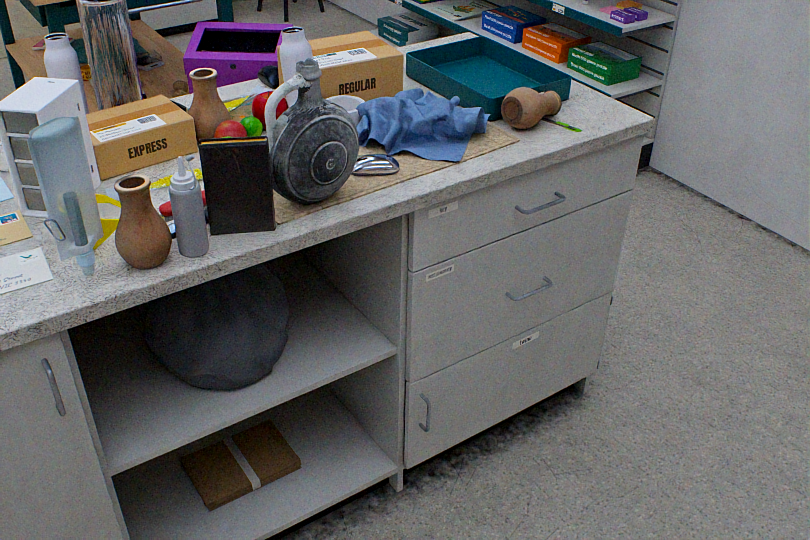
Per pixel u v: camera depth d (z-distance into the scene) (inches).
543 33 142.53
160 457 82.21
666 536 79.77
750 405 95.11
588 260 81.30
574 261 79.96
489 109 72.50
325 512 81.24
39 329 49.27
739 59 122.55
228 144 53.33
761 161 125.09
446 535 79.69
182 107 73.22
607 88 131.43
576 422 92.61
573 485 85.04
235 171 54.47
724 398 96.06
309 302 78.22
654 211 131.78
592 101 77.62
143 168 65.19
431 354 74.19
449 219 66.59
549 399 95.65
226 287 65.93
